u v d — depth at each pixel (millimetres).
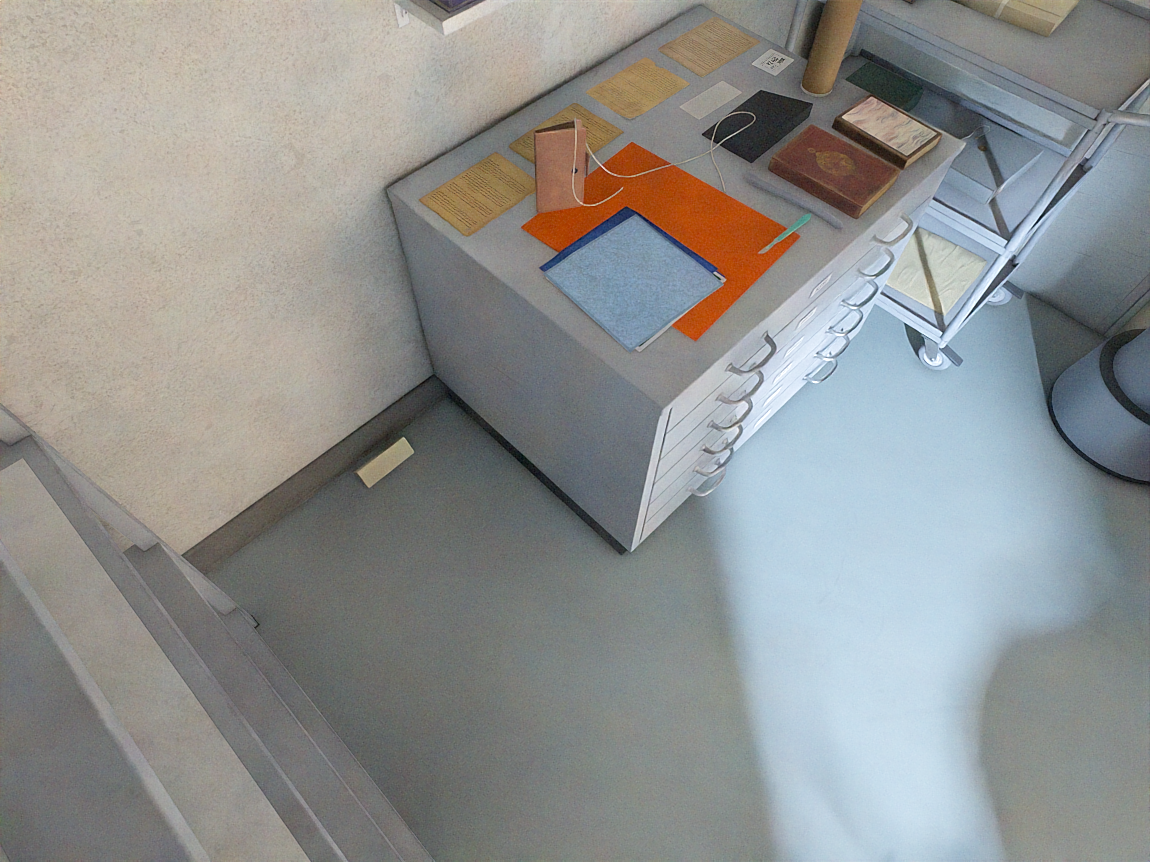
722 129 1616
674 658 1782
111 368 1330
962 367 2266
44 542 953
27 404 1259
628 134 1616
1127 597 1890
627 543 1769
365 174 1469
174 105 1126
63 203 1101
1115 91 1575
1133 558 1947
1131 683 1778
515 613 1832
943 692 1755
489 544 1927
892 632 1828
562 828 1588
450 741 1674
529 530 1950
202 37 1096
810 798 1630
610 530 1800
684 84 1714
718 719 1711
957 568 1920
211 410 1566
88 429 1376
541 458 1844
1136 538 1977
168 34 1061
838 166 1522
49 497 986
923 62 2228
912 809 1624
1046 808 1632
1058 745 1701
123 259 1219
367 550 1911
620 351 1301
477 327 1620
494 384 1763
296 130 1299
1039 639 1828
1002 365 2273
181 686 863
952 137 1631
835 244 1451
